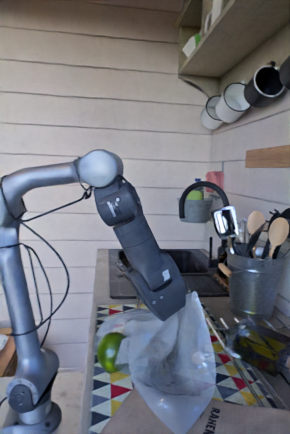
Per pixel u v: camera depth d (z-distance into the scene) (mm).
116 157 559
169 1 1485
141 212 564
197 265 1439
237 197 1284
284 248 942
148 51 1504
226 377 626
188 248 1678
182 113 1569
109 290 1040
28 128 1478
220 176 1438
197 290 1079
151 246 569
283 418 491
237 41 1057
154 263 570
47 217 1550
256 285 849
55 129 1496
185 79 1461
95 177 536
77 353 1674
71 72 1469
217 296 1033
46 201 1538
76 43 1455
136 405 537
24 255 1560
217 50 1142
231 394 578
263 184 1072
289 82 771
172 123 1570
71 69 1467
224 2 900
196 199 1447
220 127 1488
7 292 599
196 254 1534
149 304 582
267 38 1025
